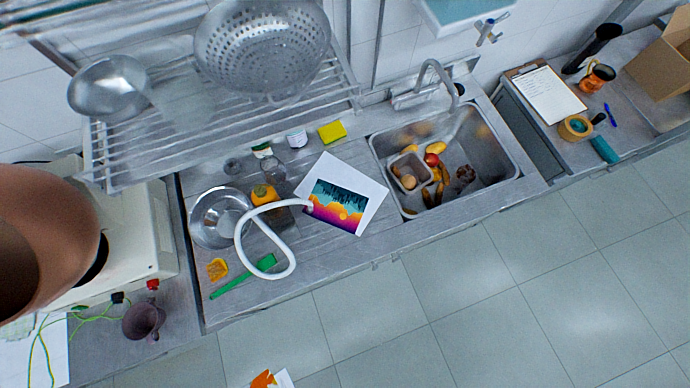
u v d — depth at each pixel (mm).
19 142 797
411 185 1280
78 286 783
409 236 1017
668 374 1589
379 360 1641
